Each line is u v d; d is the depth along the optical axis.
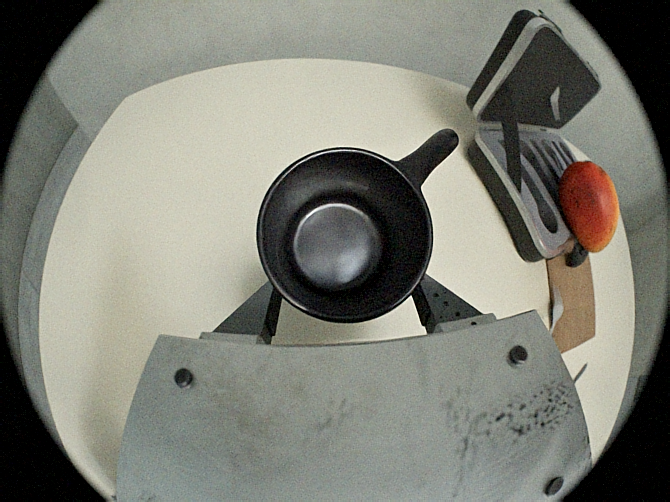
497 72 0.177
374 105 0.353
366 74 0.393
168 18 0.273
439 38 0.378
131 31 0.244
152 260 0.249
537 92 0.195
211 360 0.053
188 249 0.257
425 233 0.095
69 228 0.259
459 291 0.250
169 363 0.051
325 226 0.161
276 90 0.364
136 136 0.336
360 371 0.051
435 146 0.098
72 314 0.204
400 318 0.239
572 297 0.242
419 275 0.091
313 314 0.088
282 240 0.135
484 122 0.274
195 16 0.306
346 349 0.056
